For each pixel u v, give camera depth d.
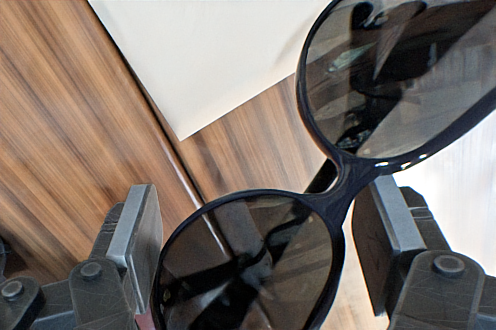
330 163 0.132
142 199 0.122
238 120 0.200
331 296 0.112
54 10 0.165
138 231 0.112
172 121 0.199
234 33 0.172
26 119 0.197
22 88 0.186
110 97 0.190
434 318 0.075
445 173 0.225
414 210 0.105
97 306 0.092
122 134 0.204
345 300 0.301
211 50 0.177
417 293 0.080
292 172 0.222
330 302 0.112
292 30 0.172
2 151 0.208
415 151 0.105
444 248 0.094
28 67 0.180
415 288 0.081
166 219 0.242
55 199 0.230
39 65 0.180
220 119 0.199
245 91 0.190
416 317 0.076
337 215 0.111
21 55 0.176
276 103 0.195
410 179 0.227
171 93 0.189
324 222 0.112
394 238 0.093
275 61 0.181
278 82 0.188
